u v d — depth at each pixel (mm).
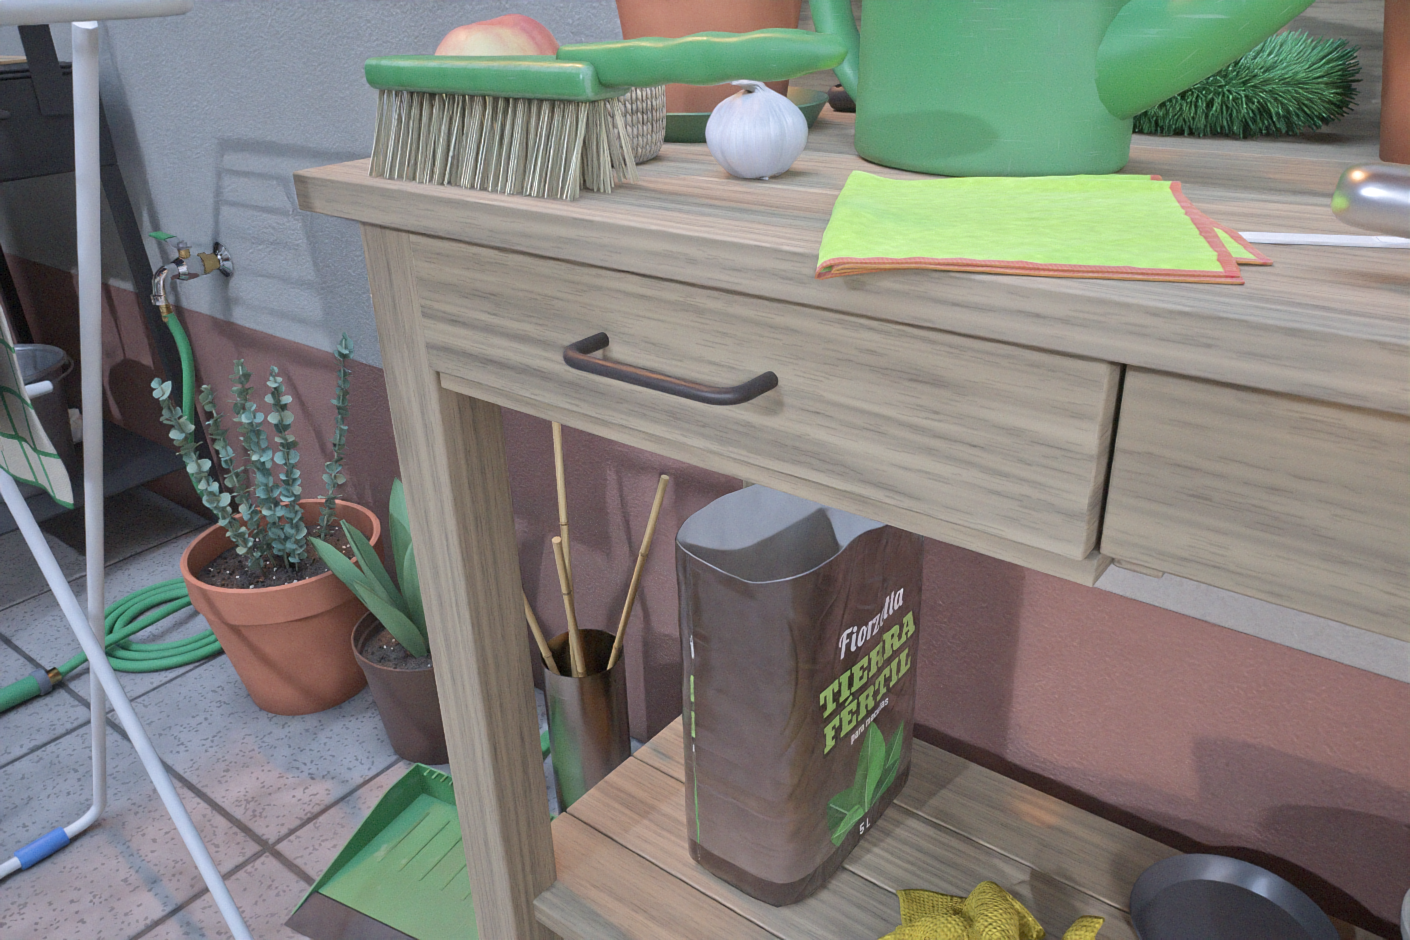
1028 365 391
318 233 1406
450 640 725
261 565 1384
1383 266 366
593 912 821
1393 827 805
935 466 432
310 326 1500
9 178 1478
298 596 1316
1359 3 598
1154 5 474
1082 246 383
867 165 570
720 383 487
